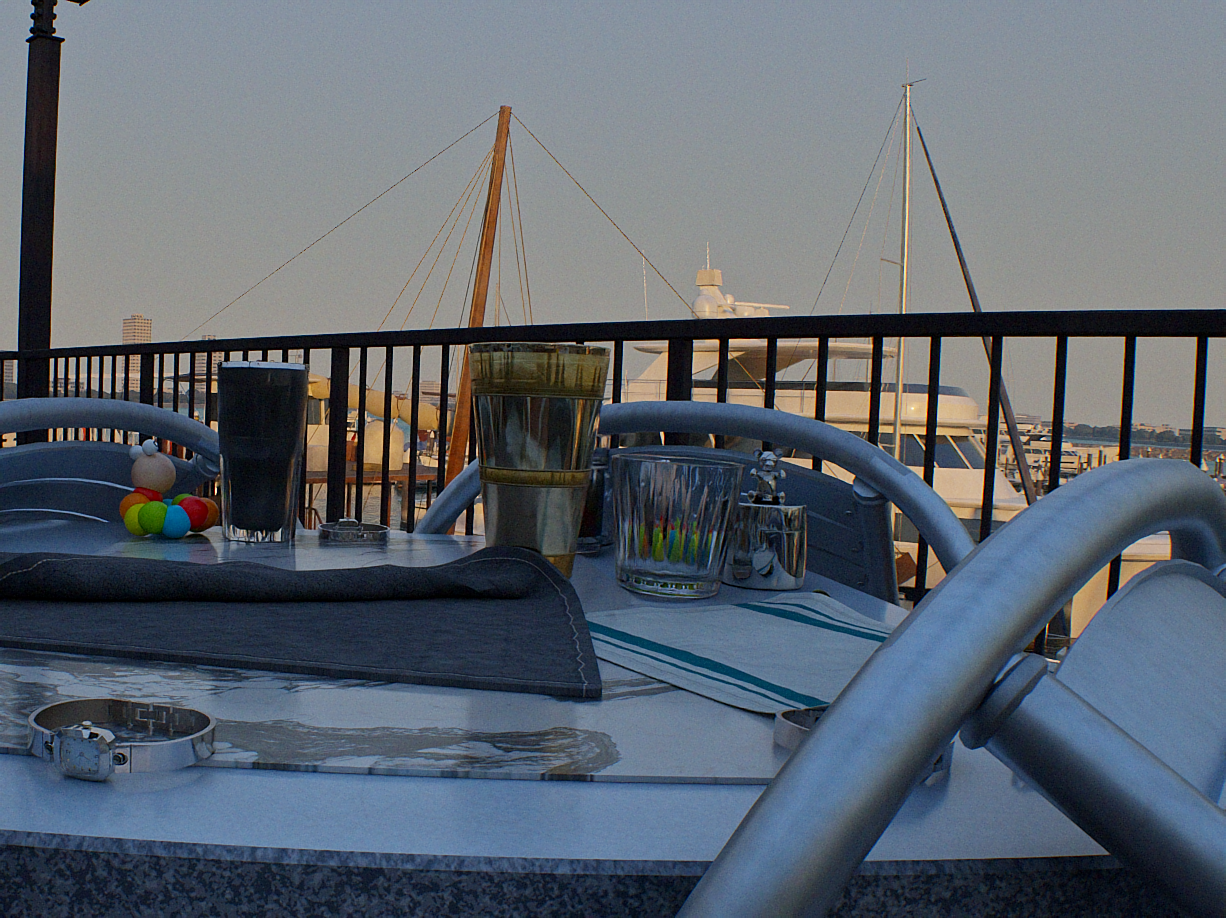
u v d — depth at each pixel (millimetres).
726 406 828
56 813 288
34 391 4507
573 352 600
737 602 652
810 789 230
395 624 532
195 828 282
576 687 419
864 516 774
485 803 308
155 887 271
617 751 351
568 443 612
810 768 234
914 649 243
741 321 1979
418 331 2660
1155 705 268
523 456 614
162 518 841
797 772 236
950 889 263
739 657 494
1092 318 1505
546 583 610
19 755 334
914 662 239
